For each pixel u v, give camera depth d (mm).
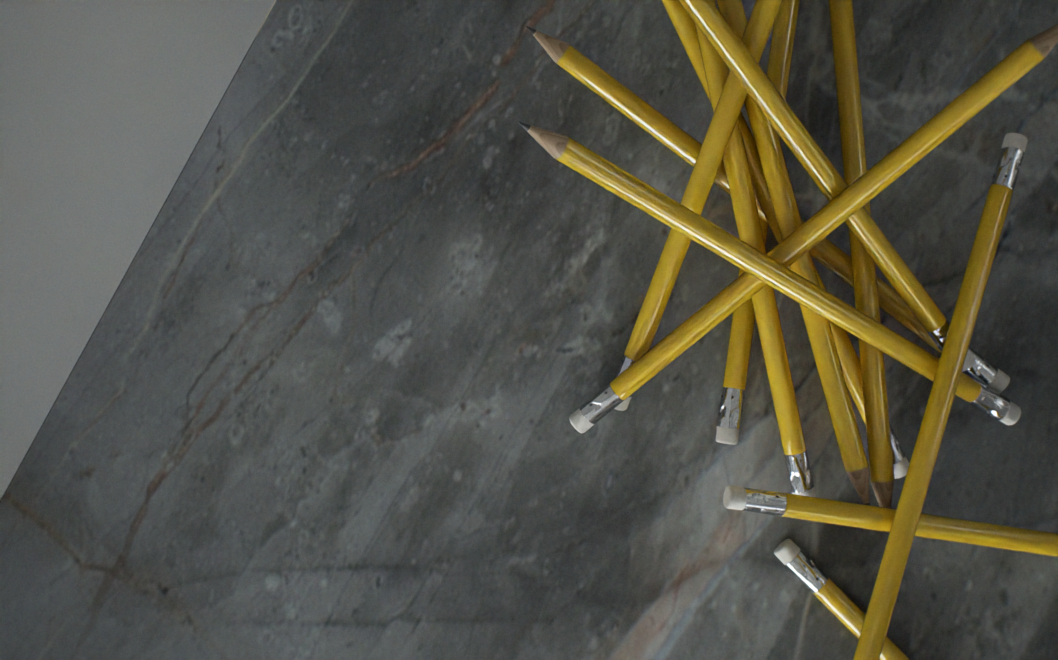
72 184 380
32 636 468
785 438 458
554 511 468
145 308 468
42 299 405
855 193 424
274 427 468
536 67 468
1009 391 468
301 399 468
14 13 297
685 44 442
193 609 468
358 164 468
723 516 468
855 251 451
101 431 468
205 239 468
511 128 468
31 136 338
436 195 468
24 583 468
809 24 468
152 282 468
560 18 468
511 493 468
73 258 412
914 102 468
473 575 468
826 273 468
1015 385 468
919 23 468
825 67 468
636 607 468
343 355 468
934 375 449
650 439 468
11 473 464
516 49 468
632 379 450
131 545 468
